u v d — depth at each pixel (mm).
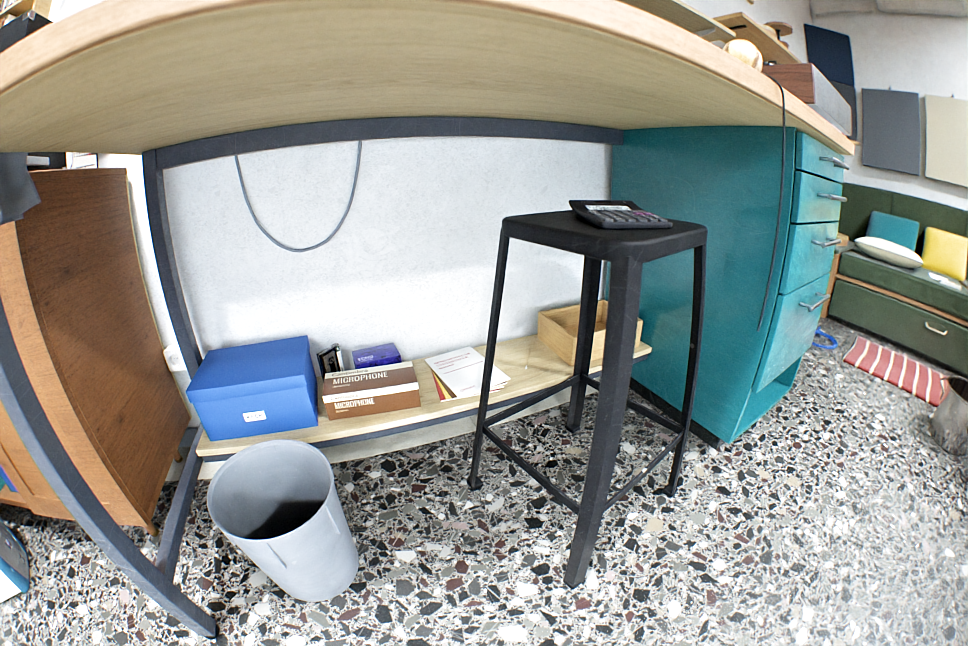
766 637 298
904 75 1045
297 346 785
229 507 462
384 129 750
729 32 877
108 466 366
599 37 281
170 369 721
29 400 161
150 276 677
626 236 425
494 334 642
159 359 681
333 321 924
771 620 327
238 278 788
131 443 466
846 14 1278
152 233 582
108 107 225
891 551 301
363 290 936
